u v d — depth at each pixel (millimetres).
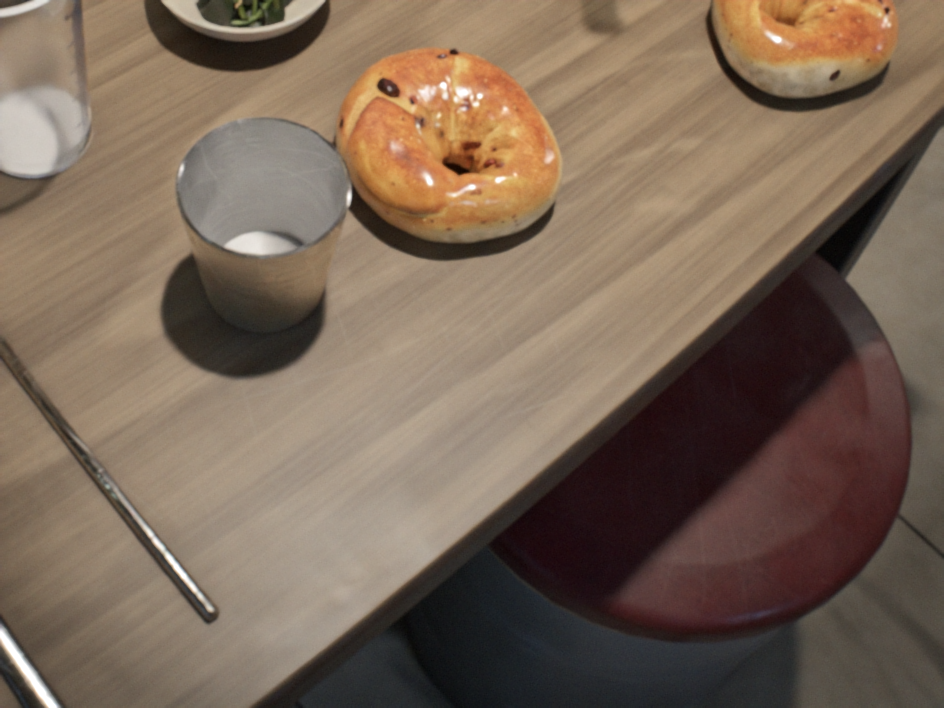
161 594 459
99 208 580
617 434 815
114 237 570
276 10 664
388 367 538
